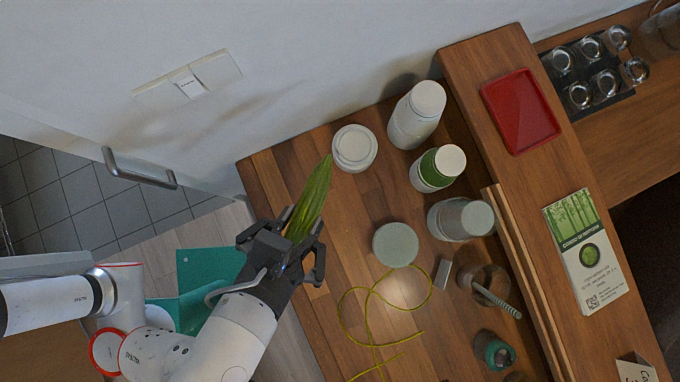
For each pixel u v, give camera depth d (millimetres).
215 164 847
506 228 692
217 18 362
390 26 538
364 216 879
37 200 1779
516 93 691
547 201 678
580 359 650
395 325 856
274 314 485
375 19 500
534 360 848
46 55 297
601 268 654
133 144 555
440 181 729
